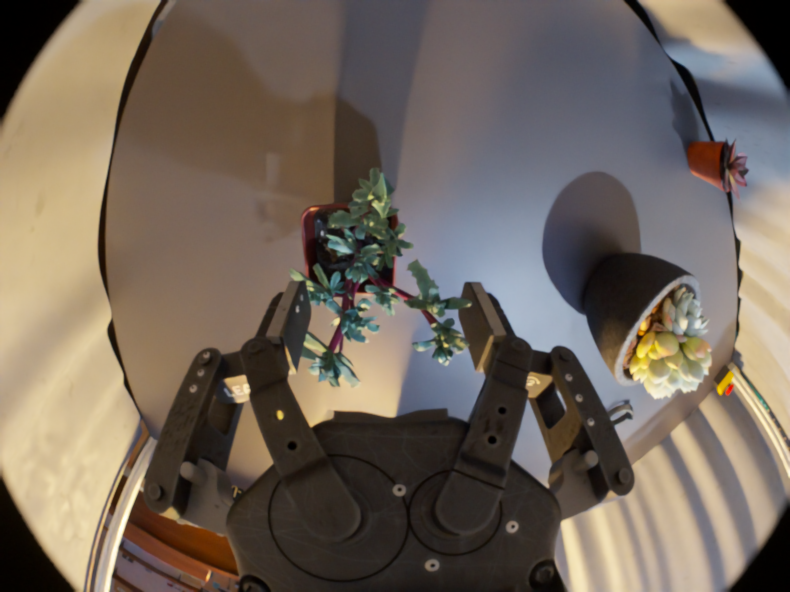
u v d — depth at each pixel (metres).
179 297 0.216
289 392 0.061
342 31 0.114
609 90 0.123
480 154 0.163
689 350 0.109
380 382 0.271
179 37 0.086
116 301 0.217
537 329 0.240
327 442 0.057
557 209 0.181
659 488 0.439
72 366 0.157
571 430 0.065
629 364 0.172
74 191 0.098
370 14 0.107
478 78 0.134
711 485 0.244
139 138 0.129
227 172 0.161
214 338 0.243
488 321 0.097
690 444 0.416
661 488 0.432
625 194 0.169
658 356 0.131
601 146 0.151
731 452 0.237
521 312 0.229
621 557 0.367
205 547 0.502
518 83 0.133
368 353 0.250
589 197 0.174
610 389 0.306
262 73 0.125
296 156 0.161
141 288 0.209
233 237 0.189
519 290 0.218
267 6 0.092
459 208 0.183
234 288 0.213
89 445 0.180
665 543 0.263
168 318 0.230
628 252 0.197
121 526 0.182
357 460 0.055
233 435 0.073
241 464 0.421
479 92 0.140
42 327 0.089
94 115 0.077
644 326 0.148
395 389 0.277
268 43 0.112
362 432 0.061
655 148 0.141
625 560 0.343
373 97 0.143
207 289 0.213
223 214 0.178
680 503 0.319
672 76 0.092
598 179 0.165
